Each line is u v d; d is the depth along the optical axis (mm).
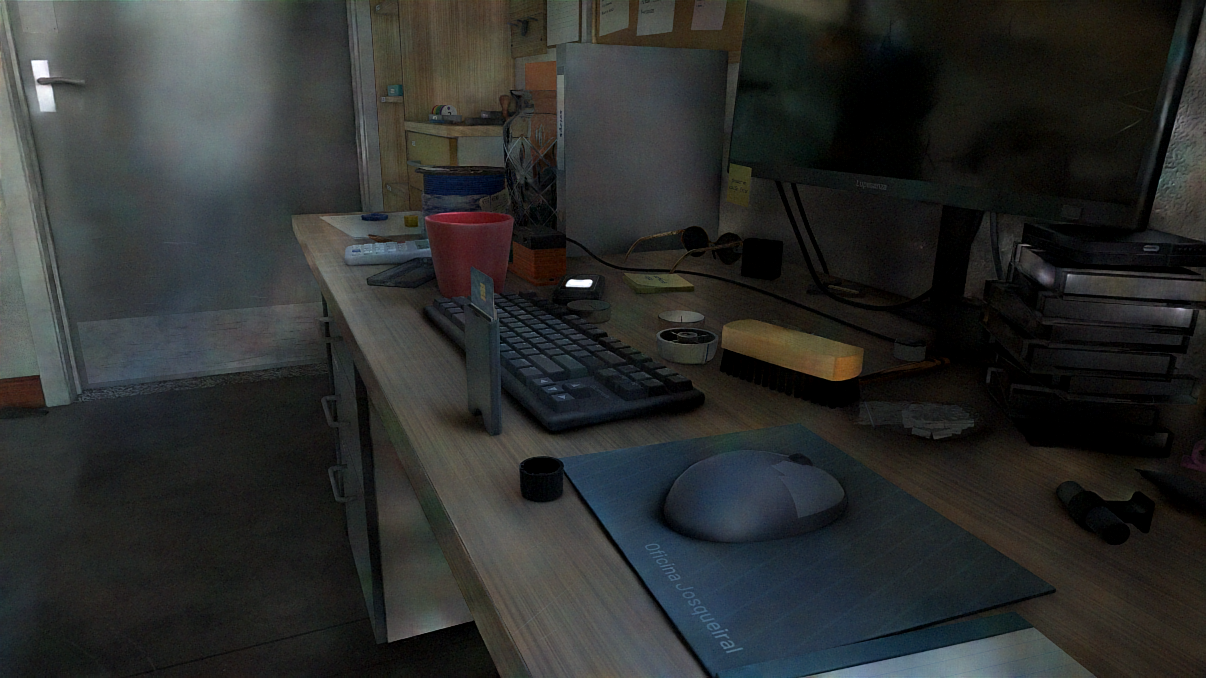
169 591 1592
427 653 1423
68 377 2553
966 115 689
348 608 1546
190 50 2534
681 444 536
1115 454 537
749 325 682
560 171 1192
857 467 505
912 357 730
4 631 1465
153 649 1423
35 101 2403
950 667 317
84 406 2546
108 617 1509
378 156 2750
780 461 437
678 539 418
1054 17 612
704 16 1359
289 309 2880
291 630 1479
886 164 777
